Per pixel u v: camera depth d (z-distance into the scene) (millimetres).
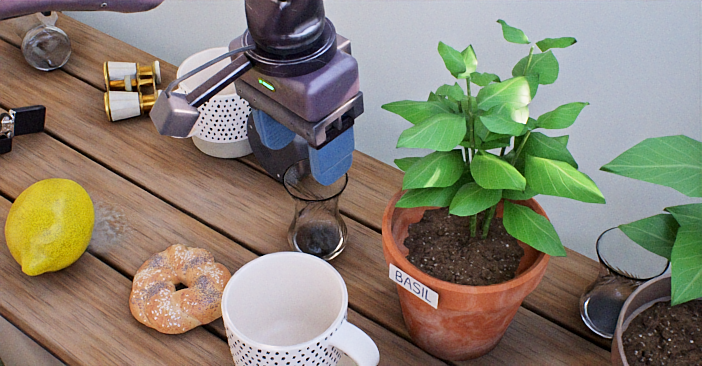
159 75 917
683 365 517
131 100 862
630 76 645
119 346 646
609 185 720
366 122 872
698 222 461
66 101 903
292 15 527
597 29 640
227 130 794
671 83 627
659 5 597
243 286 604
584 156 719
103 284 696
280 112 585
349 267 715
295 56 546
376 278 706
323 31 566
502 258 601
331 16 813
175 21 982
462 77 548
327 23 573
